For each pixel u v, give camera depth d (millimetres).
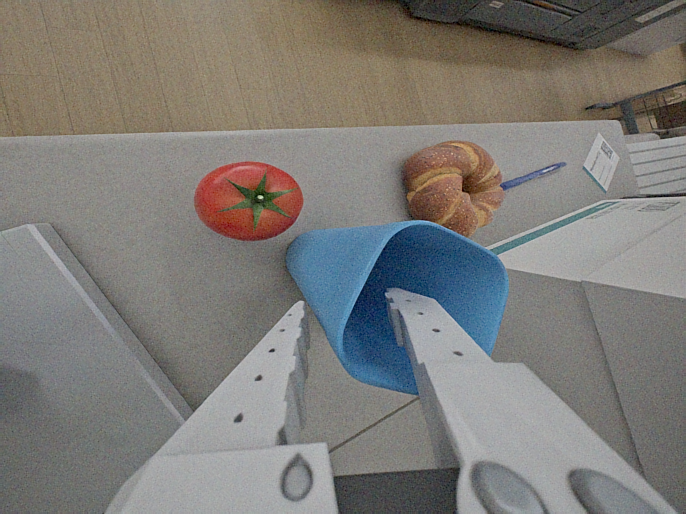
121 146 131
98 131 1003
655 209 241
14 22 943
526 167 268
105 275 122
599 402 150
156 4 1142
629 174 365
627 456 145
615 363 134
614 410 144
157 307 128
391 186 195
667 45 3272
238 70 1253
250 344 143
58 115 961
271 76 1317
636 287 119
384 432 169
